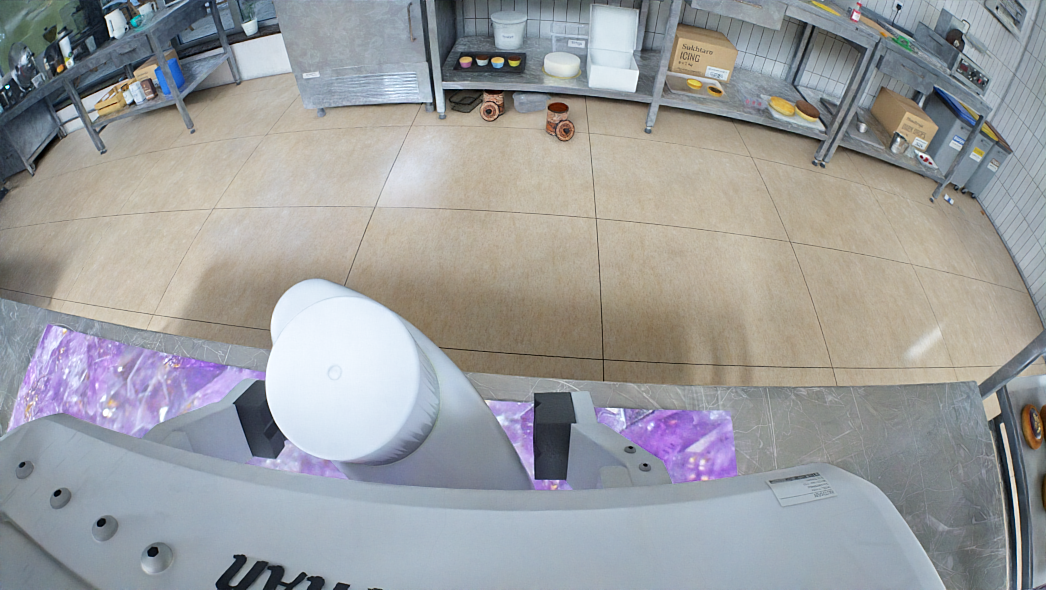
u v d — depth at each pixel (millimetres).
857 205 1836
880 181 2011
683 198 1761
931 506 261
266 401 101
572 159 1891
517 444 324
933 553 231
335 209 1699
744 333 1373
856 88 1548
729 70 1979
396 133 2018
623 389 354
